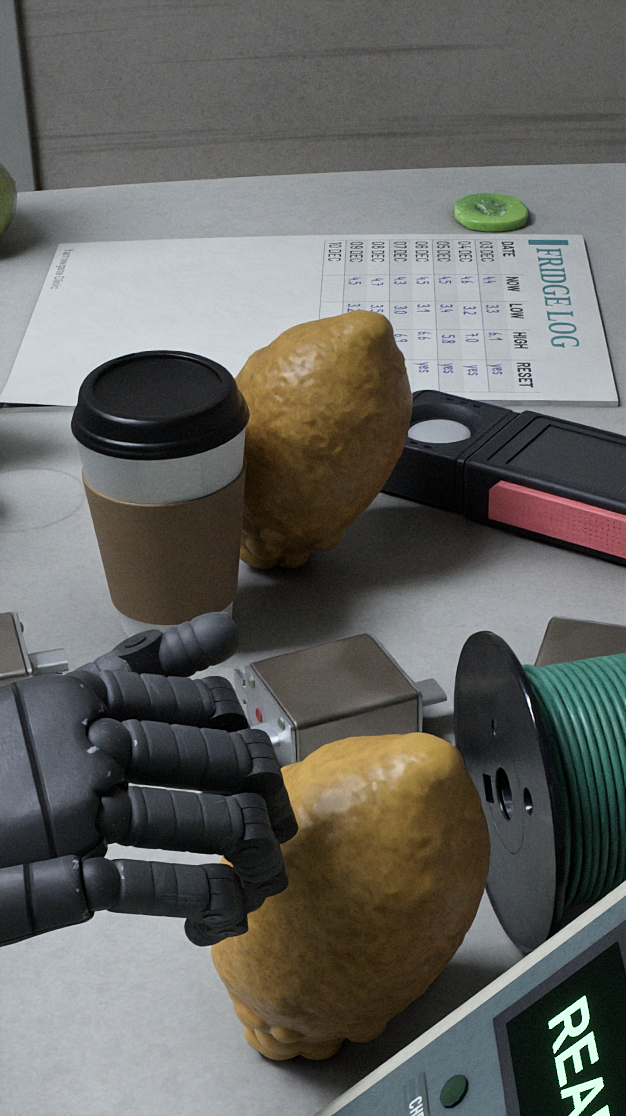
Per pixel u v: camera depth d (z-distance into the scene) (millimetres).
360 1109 482
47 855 457
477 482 824
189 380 730
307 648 722
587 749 575
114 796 460
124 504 726
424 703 714
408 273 1039
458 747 656
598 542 799
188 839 470
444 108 1781
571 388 922
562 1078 425
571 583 796
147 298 1038
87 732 467
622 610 778
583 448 827
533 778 576
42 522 867
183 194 1164
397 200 1132
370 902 533
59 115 1797
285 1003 560
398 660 763
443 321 989
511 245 1062
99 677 481
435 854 536
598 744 577
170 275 1060
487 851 557
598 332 969
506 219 1083
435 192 1139
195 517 729
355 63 1756
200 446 709
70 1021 625
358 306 1009
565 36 1729
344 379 748
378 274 1040
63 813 455
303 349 752
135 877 459
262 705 710
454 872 541
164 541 734
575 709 582
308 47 1748
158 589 751
